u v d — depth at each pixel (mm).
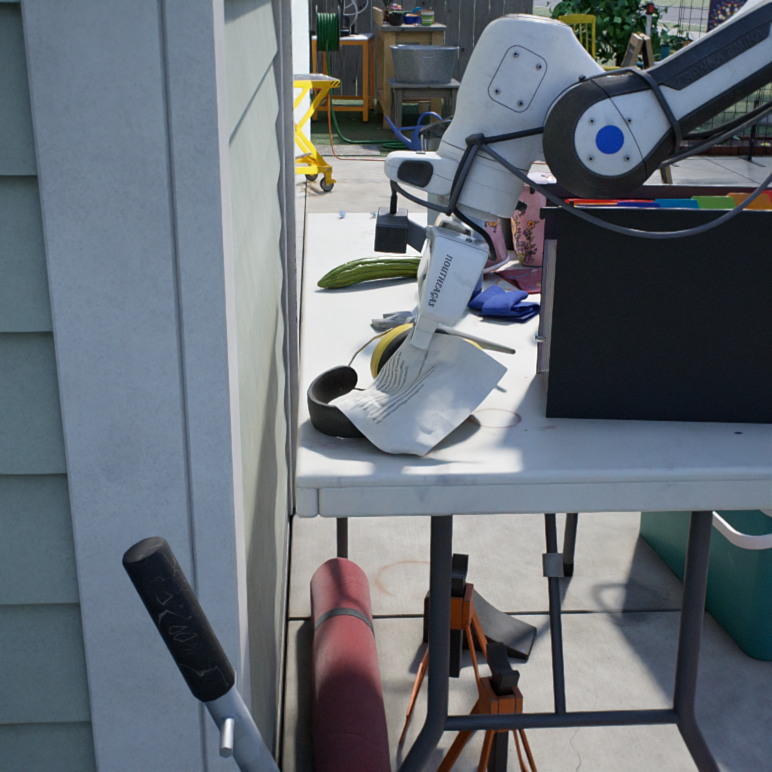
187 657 739
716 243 1075
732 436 1104
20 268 802
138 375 821
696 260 1082
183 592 730
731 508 1045
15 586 886
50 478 866
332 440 1085
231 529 869
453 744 1632
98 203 776
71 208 776
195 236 788
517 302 1497
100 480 848
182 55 745
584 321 1109
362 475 1012
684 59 905
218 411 834
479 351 1089
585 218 980
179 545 871
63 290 795
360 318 1479
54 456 849
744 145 7721
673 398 1132
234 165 1119
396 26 8970
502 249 1669
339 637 1880
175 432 838
